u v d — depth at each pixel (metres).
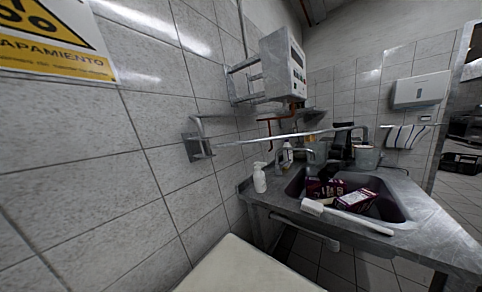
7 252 0.204
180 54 0.411
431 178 1.307
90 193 0.271
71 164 0.251
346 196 0.591
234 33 0.609
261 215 0.861
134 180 0.328
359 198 0.575
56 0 0.232
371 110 1.404
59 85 0.238
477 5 0.917
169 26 0.384
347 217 0.395
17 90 0.207
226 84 0.575
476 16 0.931
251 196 0.600
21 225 0.213
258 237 0.703
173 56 0.395
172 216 0.404
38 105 0.222
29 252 0.219
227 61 0.577
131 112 0.320
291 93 0.425
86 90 0.263
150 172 0.355
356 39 1.302
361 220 0.380
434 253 0.297
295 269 0.871
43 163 0.227
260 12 0.788
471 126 3.013
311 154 0.639
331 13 1.345
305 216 0.449
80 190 0.260
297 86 0.473
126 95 0.312
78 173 0.258
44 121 0.227
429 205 0.441
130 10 0.314
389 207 0.521
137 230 0.335
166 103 0.382
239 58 0.642
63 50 0.239
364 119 1.460
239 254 0.398
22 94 0.211
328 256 0.931
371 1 1.175
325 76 1.540
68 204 0.249
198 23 0.459
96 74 0.271
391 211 0.499
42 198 0.227
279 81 0.430
